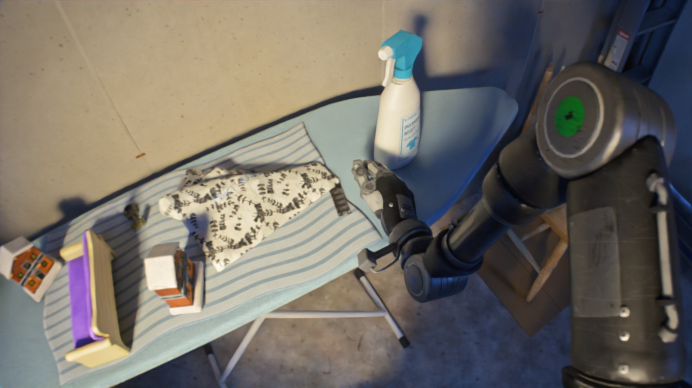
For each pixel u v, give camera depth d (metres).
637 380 0.189
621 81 0.224
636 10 1.120
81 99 0.614
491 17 1.019
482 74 1.193
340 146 0.779
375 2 0.807
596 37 1.400
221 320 0.574
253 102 0.841
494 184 0.359
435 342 1.412
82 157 0.694
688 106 1.514
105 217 0.693
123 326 0.563
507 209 0.354
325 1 0.747
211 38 0.681
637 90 0.229
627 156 0.223
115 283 0.610
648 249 0.206
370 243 0.646
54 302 0.584
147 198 0.717
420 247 0.526
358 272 1.569
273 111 0.889
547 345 1.371
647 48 1.488
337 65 0.887
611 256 0.217
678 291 0.201
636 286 0.204
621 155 0.226
